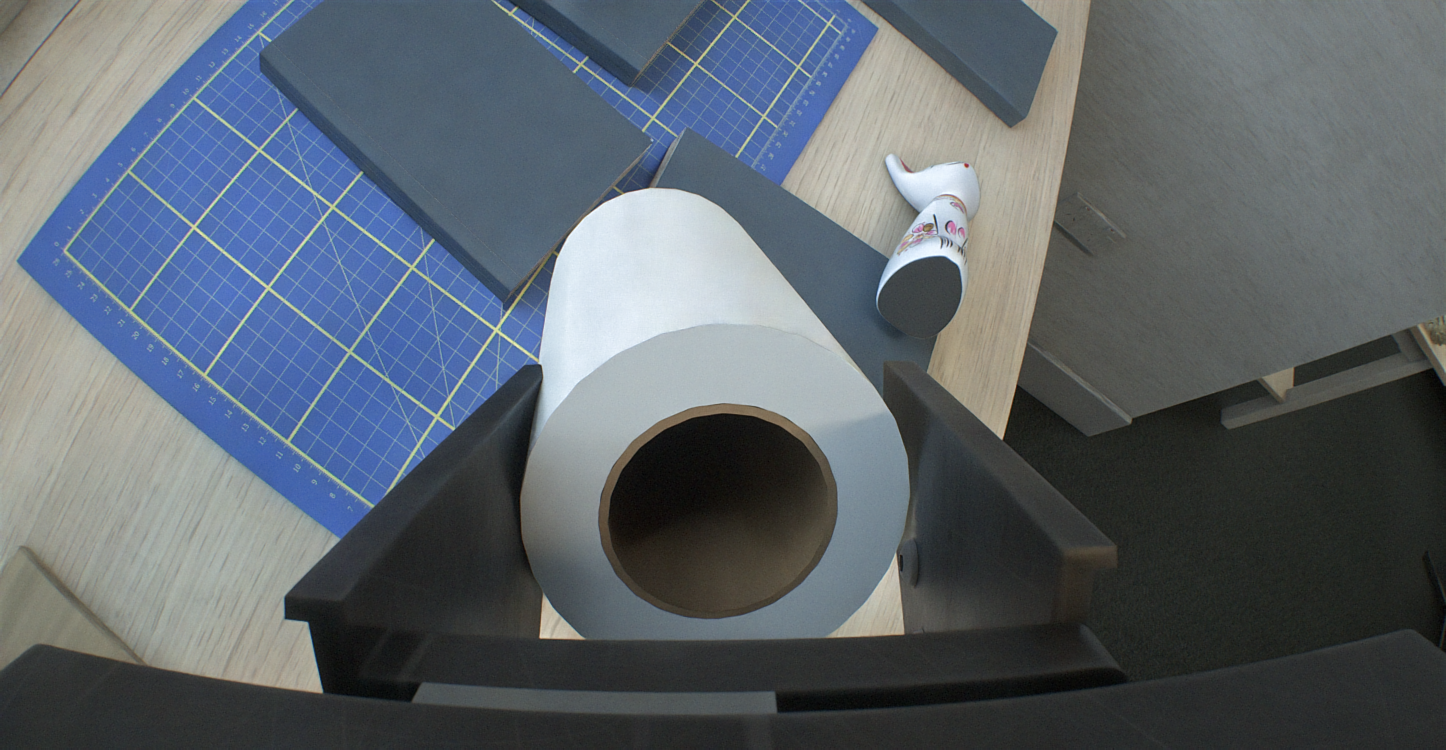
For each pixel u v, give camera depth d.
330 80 0.376
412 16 0.402
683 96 0.486
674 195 0.183
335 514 0.356
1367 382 1.703
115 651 0.285
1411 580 2.594
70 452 0.306
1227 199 1.144
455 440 0.089
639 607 0.110
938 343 0.527
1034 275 0.581
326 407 0.365
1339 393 1.785
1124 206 1.256
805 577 0.113
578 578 0.108
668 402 0.101
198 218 0.353
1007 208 0.585
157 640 0.307
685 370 0.100
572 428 0.101
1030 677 0.053
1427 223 0.970
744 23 0.520
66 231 0.320
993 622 0.075
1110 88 1.079
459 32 0.411
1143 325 1.477
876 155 0.542
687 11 0.476
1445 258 0.998
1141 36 0.983
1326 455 2.380
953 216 0.479
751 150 0.497
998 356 0.547
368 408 0.373
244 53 0.378
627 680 0.054
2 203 0.306
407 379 0.384
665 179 0.442
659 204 0.171
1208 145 1.080
